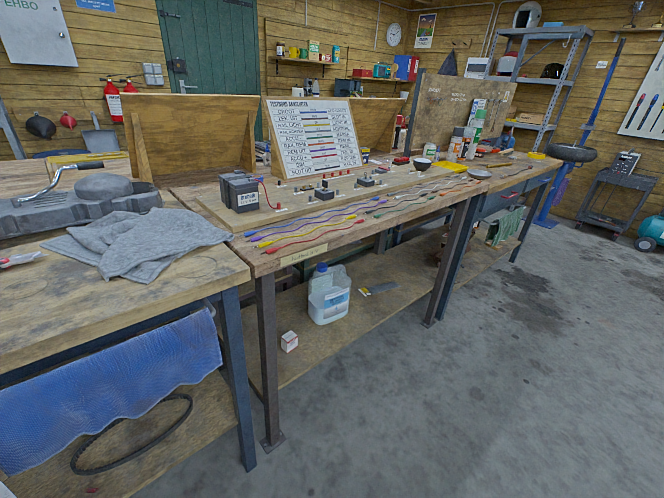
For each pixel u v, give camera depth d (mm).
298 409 1313
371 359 1573
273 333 896
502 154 2179
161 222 779
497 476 1141
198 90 2926
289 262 746
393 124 1740
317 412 1307
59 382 465
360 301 1554
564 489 1119
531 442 1260
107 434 894
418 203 1093
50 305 529
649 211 3021
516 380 1523
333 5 3464
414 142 1674
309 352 1248
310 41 3220
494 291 2174
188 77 2828
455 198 1217
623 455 1240
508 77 3247
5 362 445
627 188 3092
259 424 1246
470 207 1517
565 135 3344
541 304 2080
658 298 2242
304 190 1073
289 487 1065
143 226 750
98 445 867
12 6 1919
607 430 1328
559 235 3105
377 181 1236
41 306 525
